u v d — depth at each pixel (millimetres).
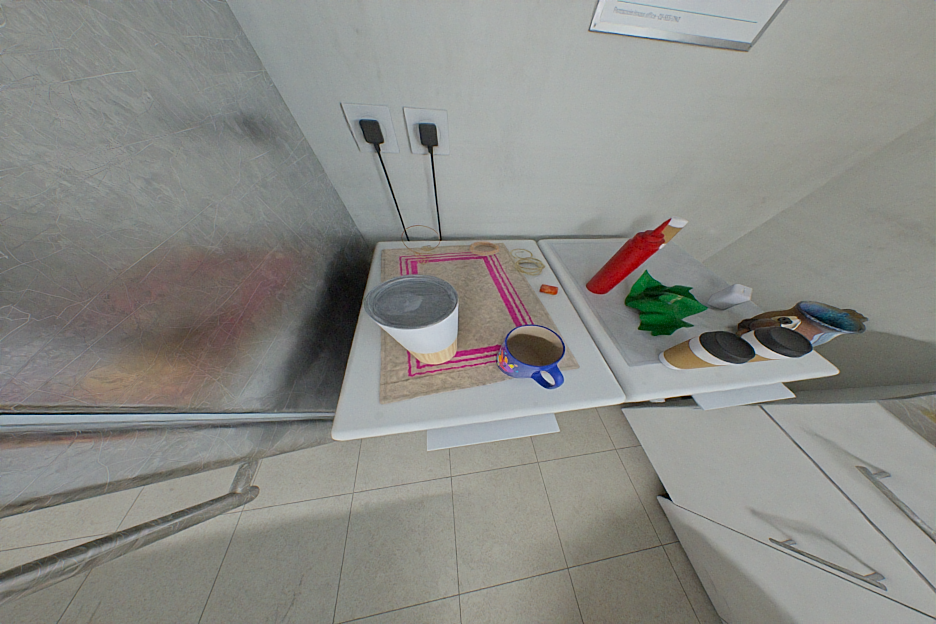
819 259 711
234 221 236
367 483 880
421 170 508
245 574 712
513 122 443
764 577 588
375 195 551
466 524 823
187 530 765
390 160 481
